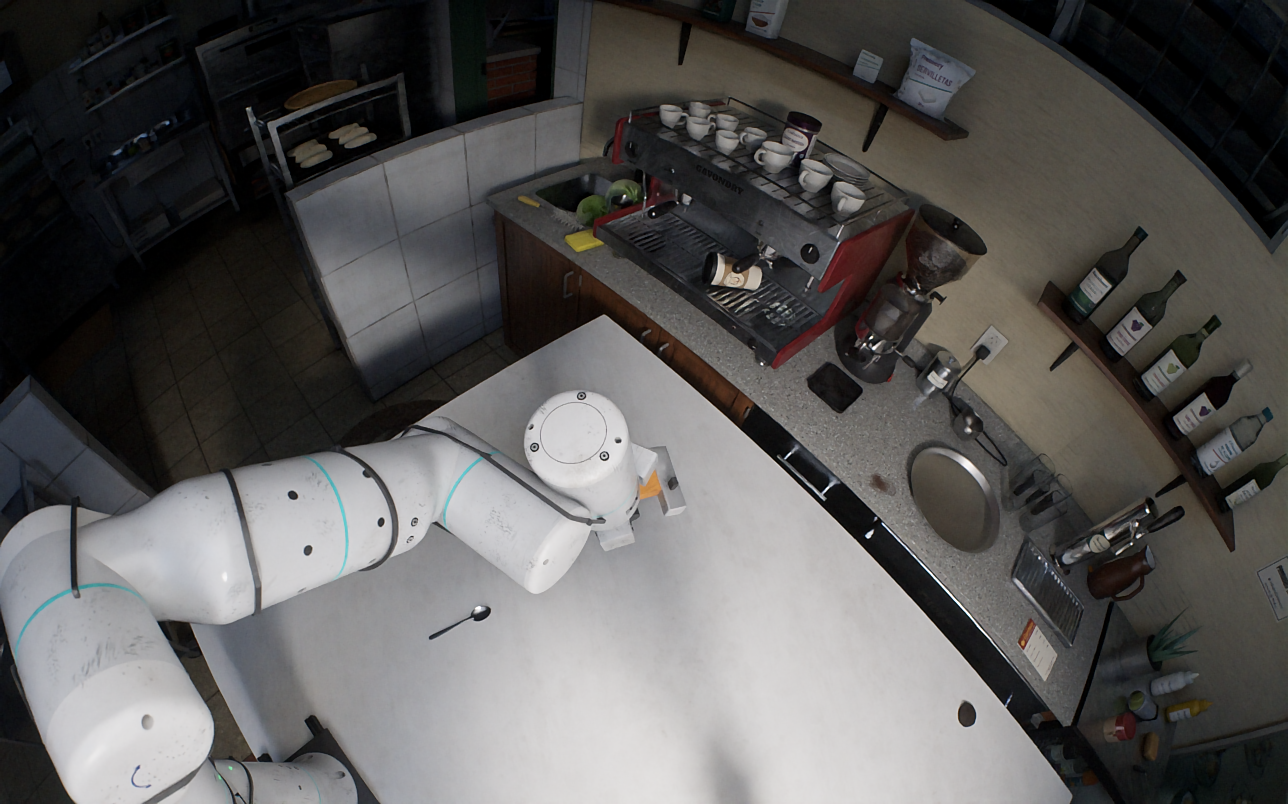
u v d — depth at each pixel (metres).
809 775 0.879
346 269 1.564
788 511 1.121
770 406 1.253
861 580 1.067
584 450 0.445
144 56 1.518
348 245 1.492
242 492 0.273
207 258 2.624
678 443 1.165
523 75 2.324
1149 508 0.829
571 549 0.491
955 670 0.995
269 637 0.877
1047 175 0.746
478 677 0.902
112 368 2.165
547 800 0.822
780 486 1.147
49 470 1.038
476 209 1.773
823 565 1.073
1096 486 1.107
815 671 0.970
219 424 2.072
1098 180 0.646
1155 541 0.990
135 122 1.879
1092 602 1.124
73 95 1.283
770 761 0.886
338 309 1.671
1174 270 0.607
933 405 1.347
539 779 0.837
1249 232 0.373
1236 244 0.421
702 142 1.045
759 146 1.037
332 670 0.870
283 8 1.795
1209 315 0.578
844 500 1.277
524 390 1.186
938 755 0.909
